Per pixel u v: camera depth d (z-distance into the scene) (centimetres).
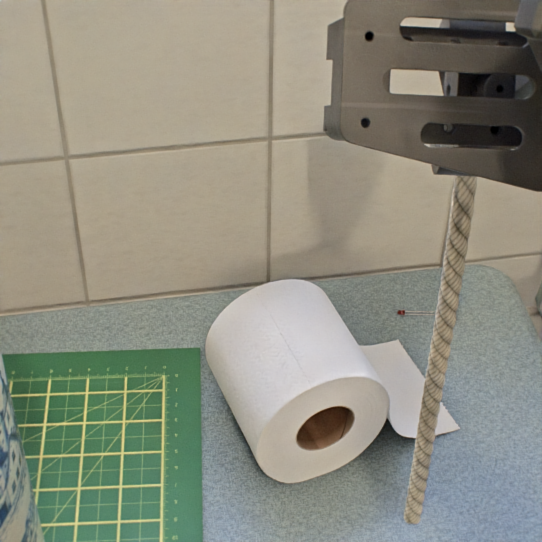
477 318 80.3
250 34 77.0
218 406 74.2
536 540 67.2
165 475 69.8
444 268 47.1
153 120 80.5
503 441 72.4
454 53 32.7
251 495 69.1
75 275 89.6
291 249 91.7
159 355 77.0
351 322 79.9
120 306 80.7
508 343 78.6
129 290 91.7
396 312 80.6
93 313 80.1
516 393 75.3
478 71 32.9
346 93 32.3
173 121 80.9
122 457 70.7
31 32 74.0
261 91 80.4
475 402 74.7
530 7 25.4
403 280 83.0
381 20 32.2
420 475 56.8
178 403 74.0
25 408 73.5
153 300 81.4
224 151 83.5
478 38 34.3
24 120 78.7
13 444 52.9
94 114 79.3
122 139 81.2
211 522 67.7
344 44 32.2
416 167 87.9
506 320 80.2
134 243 88.3
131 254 89.1
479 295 82.0
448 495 69.4
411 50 32.5
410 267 95.5
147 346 77.9
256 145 83.7
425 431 54.3
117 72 77.3
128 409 73.5
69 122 79.4
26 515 56.1
